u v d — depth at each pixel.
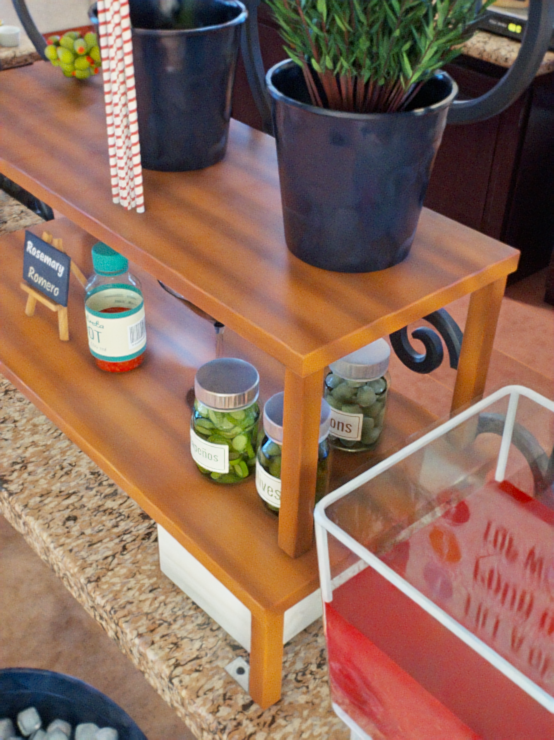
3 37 2.915
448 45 0.600
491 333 0.768
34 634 1.440
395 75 0.627
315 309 0.648
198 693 0.778
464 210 3.456
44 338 0.964
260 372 0.925
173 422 0.857
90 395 0.887
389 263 0.694
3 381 1.127
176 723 1.320
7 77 1.031
